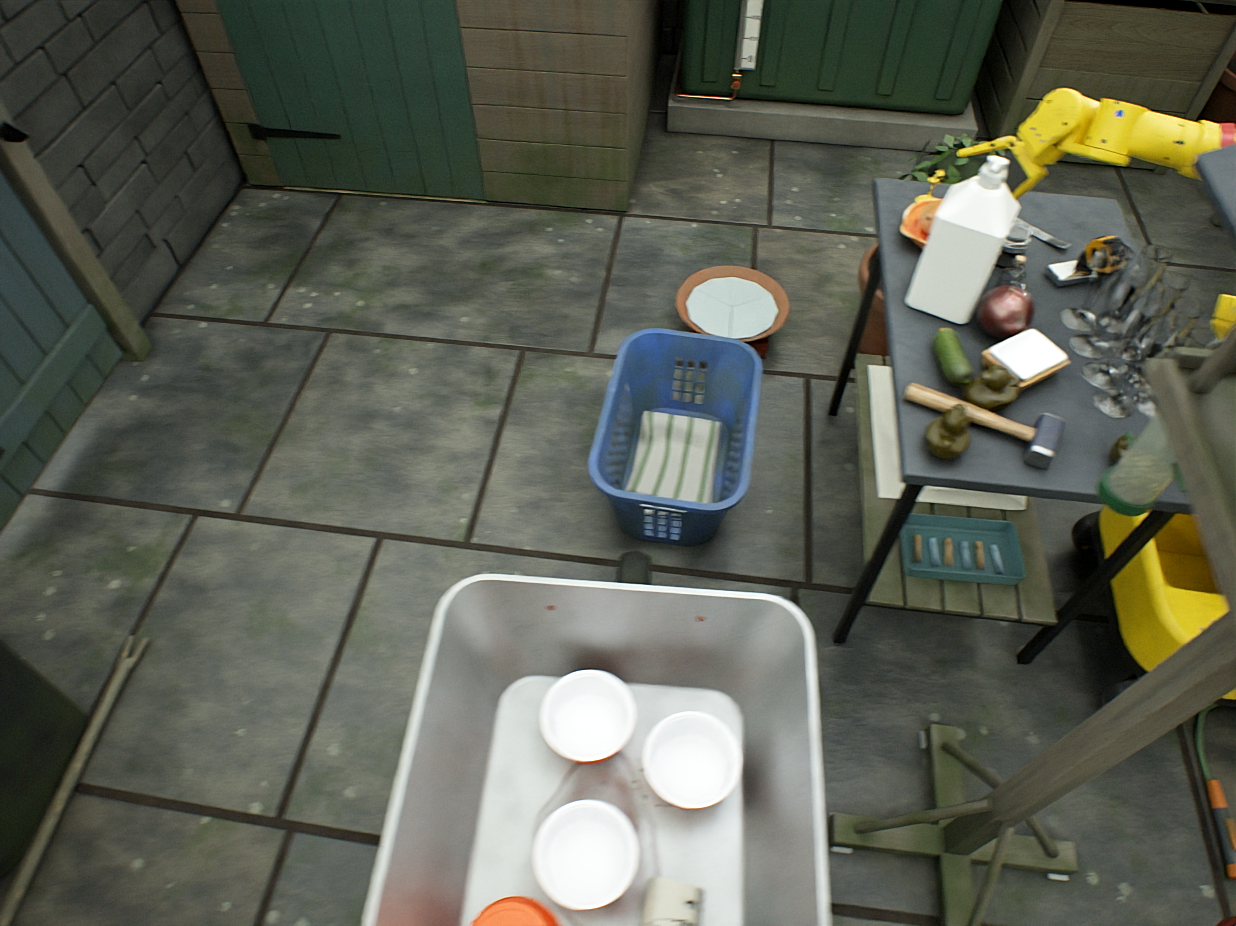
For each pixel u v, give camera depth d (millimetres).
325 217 3013
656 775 1384
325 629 1990
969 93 3109
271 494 2239
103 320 2419
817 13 2948
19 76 2067
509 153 2870
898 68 3055
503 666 1461
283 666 1931
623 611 1382
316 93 2780
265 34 2630
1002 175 1350
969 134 3170
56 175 2232
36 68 2118
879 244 1723
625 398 2234
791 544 2134
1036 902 1609
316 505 2216
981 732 1825
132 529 2170
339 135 2900
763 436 2357
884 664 1928
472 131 2820
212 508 2211
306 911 1608
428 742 1235
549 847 1299
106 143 2407
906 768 1778
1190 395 805
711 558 2109
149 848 1679
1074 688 1885
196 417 2413
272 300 2730
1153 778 1755
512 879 1287
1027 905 1606
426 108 2772
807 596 2040
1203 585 1805
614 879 1285
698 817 1344
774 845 1222
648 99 3351
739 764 1321
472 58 2608
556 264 2833
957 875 1603
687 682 1473
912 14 2892
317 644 1966
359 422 2397
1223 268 2823
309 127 2893
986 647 1951
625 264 2831
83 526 2176
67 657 1943
